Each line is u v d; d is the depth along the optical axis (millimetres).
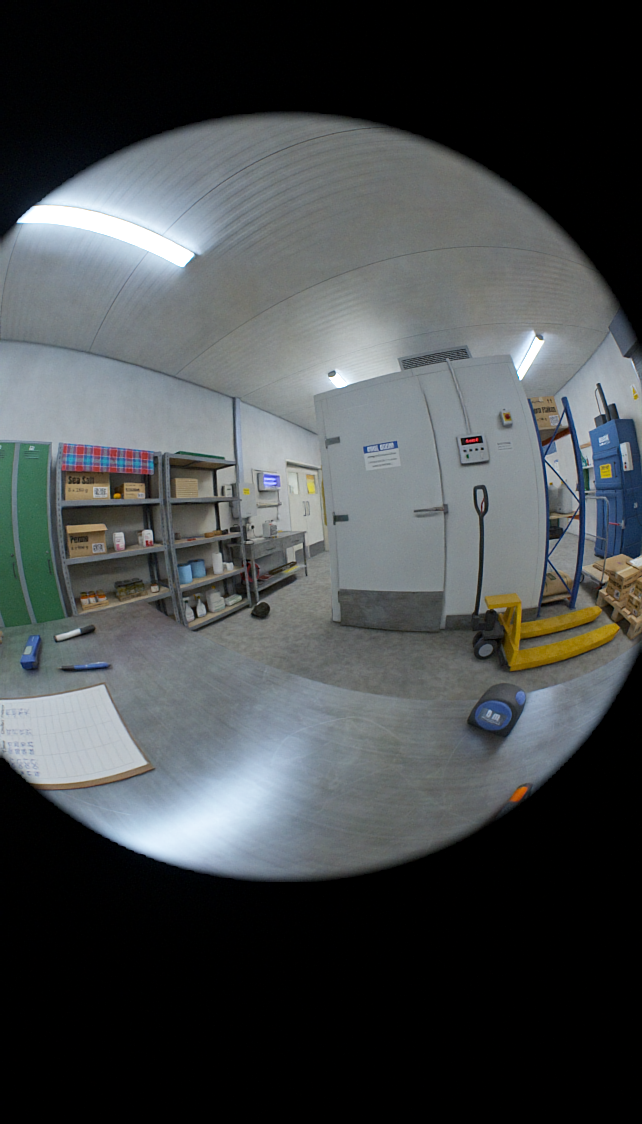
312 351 2374
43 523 1031
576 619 612
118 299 1095
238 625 2197
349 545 1999
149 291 1148
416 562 1668
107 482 1549
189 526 2604
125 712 198
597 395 969
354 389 1991
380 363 2611
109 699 212
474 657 1038
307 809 79
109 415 1845
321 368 2758
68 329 1114
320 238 908
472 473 1456
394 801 66
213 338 1958
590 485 1633
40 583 934
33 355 1018
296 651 1668
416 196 373
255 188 469
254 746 181
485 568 1377
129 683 273
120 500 1585
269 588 3354
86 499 1388
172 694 272
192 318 1609
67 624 421
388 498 1806
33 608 833
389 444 1787
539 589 1050
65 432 1460
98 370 1685
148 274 978
